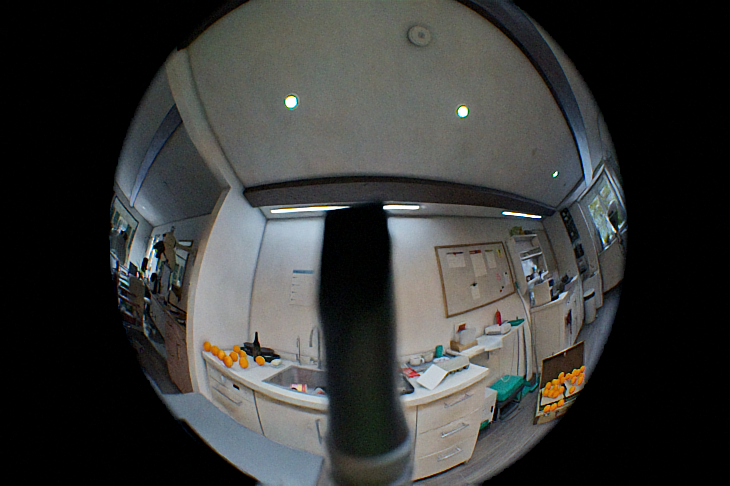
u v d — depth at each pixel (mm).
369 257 59
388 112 688
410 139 835
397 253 1344
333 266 60
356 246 62
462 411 322
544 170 774
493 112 553
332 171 1040
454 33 223
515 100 405
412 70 466
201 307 475
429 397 390
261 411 284
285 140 771
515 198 1147
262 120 611
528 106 380
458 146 839
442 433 257
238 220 976
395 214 1528
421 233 1448
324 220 73
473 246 1384
